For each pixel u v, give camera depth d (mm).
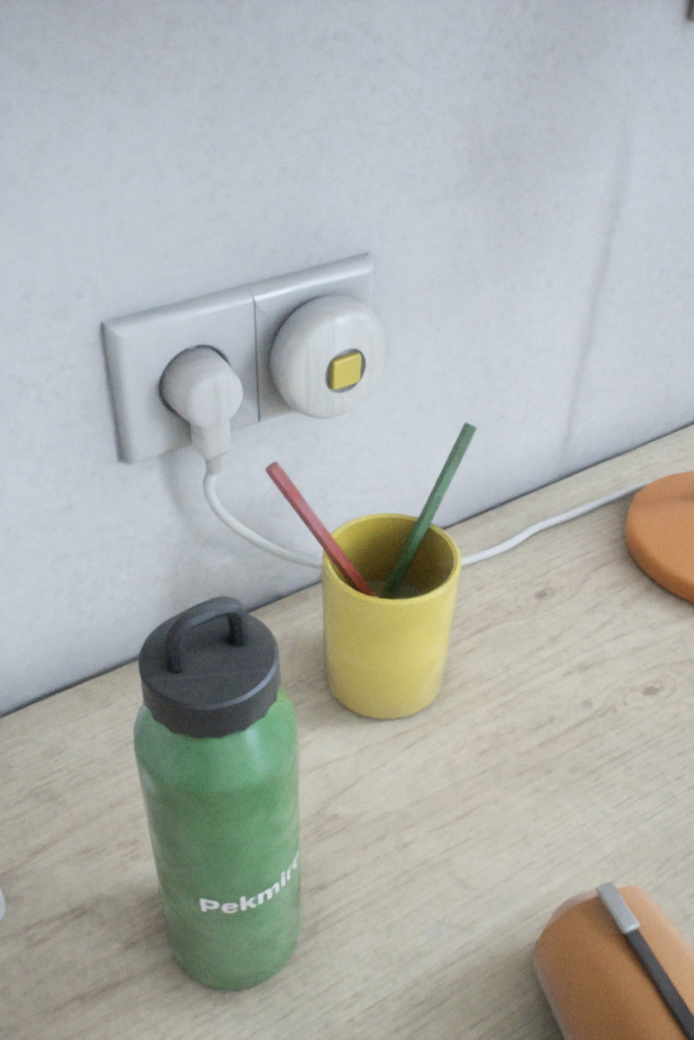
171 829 368
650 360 737
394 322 571
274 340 509
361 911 474
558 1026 434
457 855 498
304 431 579
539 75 531
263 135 460
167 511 554
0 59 380
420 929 467
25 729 554
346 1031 430
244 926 407
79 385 478
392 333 575
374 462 628
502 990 446
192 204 459
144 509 543
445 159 527
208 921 403
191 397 479
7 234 419
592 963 401
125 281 461
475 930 468
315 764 540
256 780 351
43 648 558
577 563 673
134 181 437
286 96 455
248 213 478
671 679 593
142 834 504
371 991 444
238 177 465
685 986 389
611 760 546
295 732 369
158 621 598
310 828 509
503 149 545
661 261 679
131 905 474
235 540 596
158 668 340
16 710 572
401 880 487
